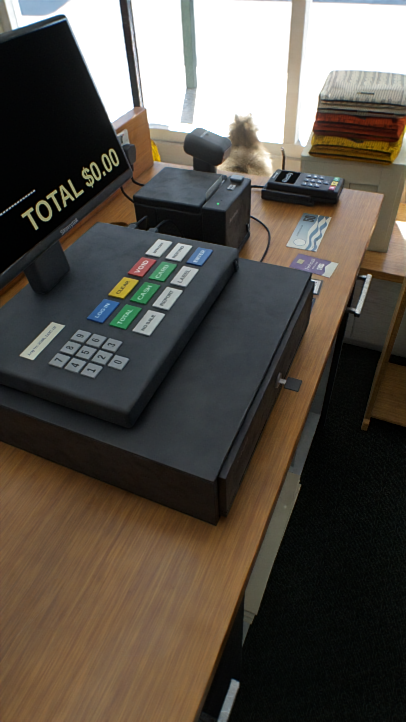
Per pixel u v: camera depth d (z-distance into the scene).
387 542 1.488
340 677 1.241
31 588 0.545
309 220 1.088
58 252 0.705
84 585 0.545
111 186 0.698
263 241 1.036
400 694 1.207
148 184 0.953
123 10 1.200
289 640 1.308
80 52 0.637
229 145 1.019
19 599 0.536
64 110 0.616
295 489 1.174
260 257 0.994
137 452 0.543
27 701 0.467
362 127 1.521
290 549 1.487
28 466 0.661
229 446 0.543
